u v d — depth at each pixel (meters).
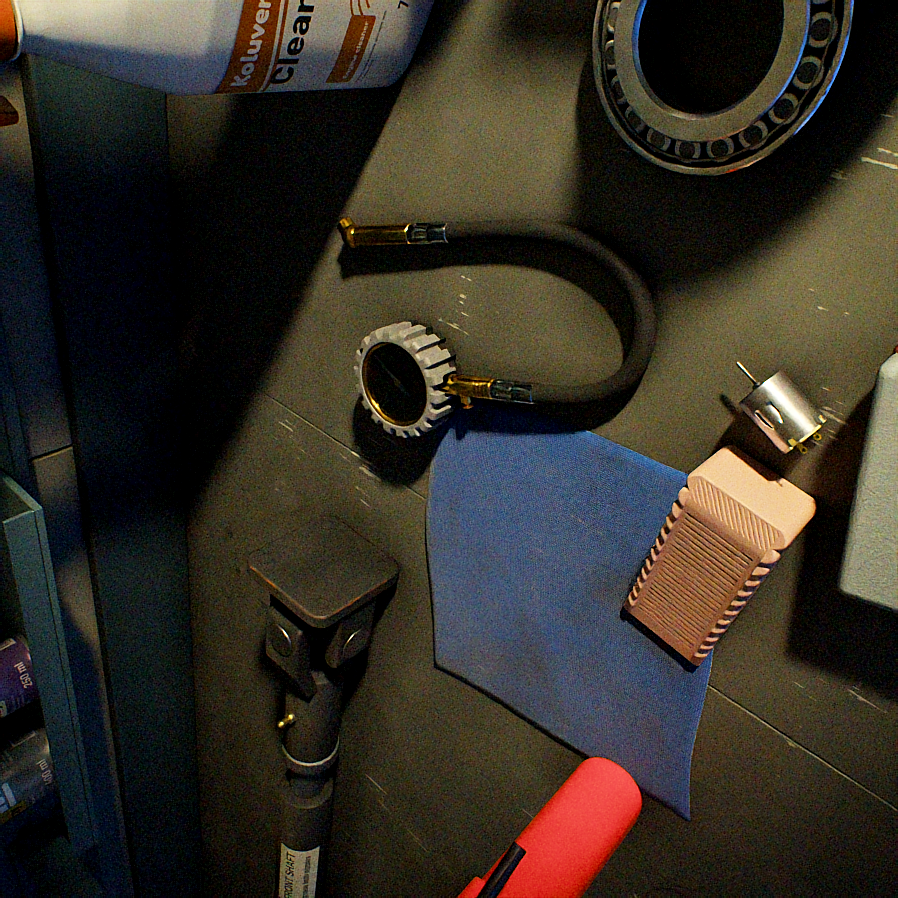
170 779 1.030
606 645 0.508
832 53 0.318
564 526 0.496
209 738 1.006
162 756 0.993
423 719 0.675
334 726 0.698
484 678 0.600
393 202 0.496
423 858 0.757
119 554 0.784
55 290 0.618
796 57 0.305
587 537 0.487
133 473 0.750
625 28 0.343
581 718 0.546
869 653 0.396
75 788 0.697
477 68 0.425
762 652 0.435
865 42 0.310
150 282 0.670
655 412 0.427
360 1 0.389
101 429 0.700
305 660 0.616
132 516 0.774
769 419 0.362
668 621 0.456
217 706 0.954
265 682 0.847
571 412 0.463
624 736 0.525
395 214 0.498
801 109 0.320
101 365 0.671
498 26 0.408
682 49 0.354
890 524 0.333
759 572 0.376
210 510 0.793
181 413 0.763
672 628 0.458
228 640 0.870
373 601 0.609
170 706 0.959
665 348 0.410
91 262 0.622
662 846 0.539
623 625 0.493
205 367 0.706
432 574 0.598
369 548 0.628
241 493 0.742
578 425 0.463
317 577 0.593
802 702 0.430
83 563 0.784
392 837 0.783
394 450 0.578
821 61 0.304
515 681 0.578
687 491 0.384
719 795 0.491
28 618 0.572
